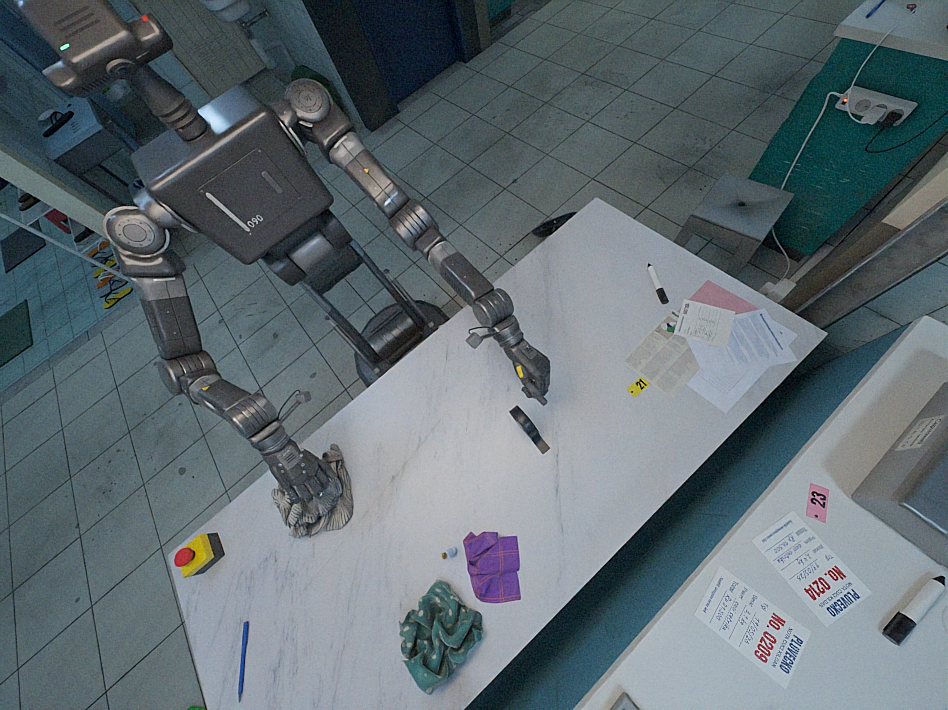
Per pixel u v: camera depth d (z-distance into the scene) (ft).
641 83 7.834
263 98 11.110
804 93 4.046
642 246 3.249
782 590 1.825
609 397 2.745
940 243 2.080
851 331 3.362
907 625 1.644
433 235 2.540
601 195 6.743
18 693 5.101
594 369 2.861
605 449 2.596
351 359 6.340
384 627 2.412
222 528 2.940
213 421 6.388
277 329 6.996
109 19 1.574
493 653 2.233
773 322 2.726
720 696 1.712
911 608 1.673
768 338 2.684
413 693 2.231
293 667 2.422
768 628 1.774
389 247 7.308
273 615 2.584
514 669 3.176
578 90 8.173
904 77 3.371
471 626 2.291
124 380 7.262
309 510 2.645
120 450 6.544
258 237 2.645
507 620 2.289
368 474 2.879
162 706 4.658
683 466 2.449
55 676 5.095
